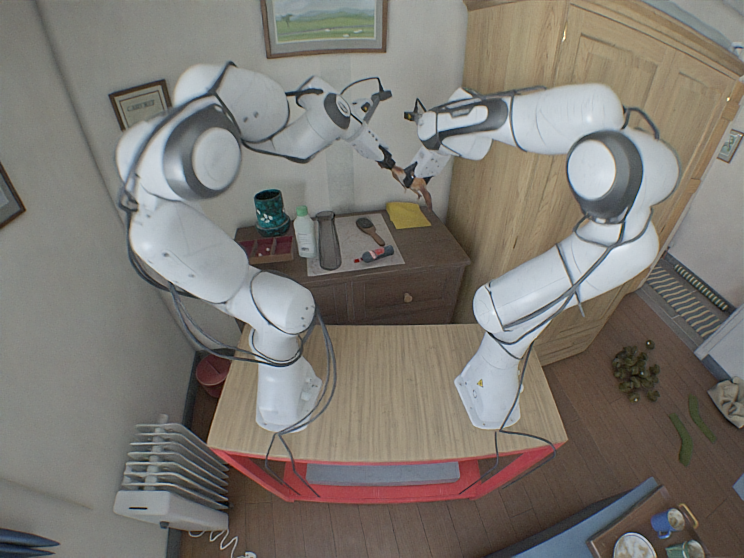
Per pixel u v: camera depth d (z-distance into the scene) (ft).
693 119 2.531
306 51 2.970
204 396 5.473
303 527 3.744
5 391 1.575
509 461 4.496
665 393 5.056
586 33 1.819
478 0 2.564
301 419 2.116
